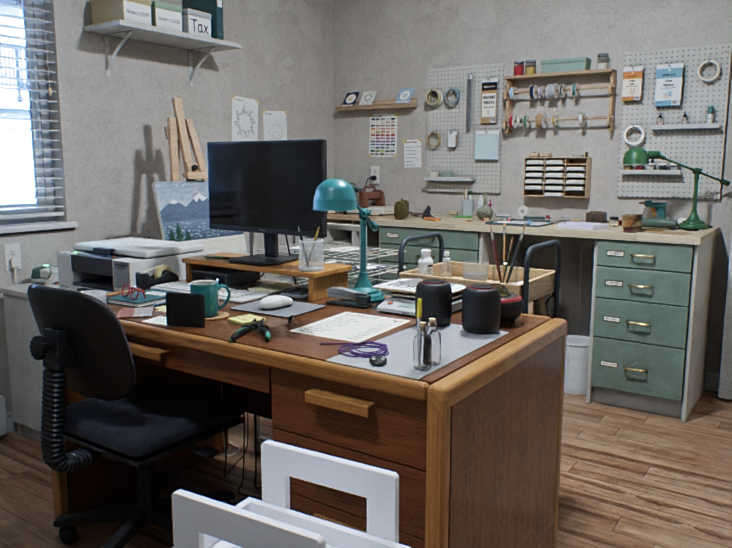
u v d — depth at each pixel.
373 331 1.795
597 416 3.216
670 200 3.597
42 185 3.151
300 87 4.447
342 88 4.693
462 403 1.412
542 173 3.890
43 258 3.090
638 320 3.183
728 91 3.385
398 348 1.620
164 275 2.447
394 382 1.404
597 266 3.260
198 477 2.587
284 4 4.254
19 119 2.989
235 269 2.517
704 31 3.413
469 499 1.484
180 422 1.950
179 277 2.617
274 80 4.239
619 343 3.246
